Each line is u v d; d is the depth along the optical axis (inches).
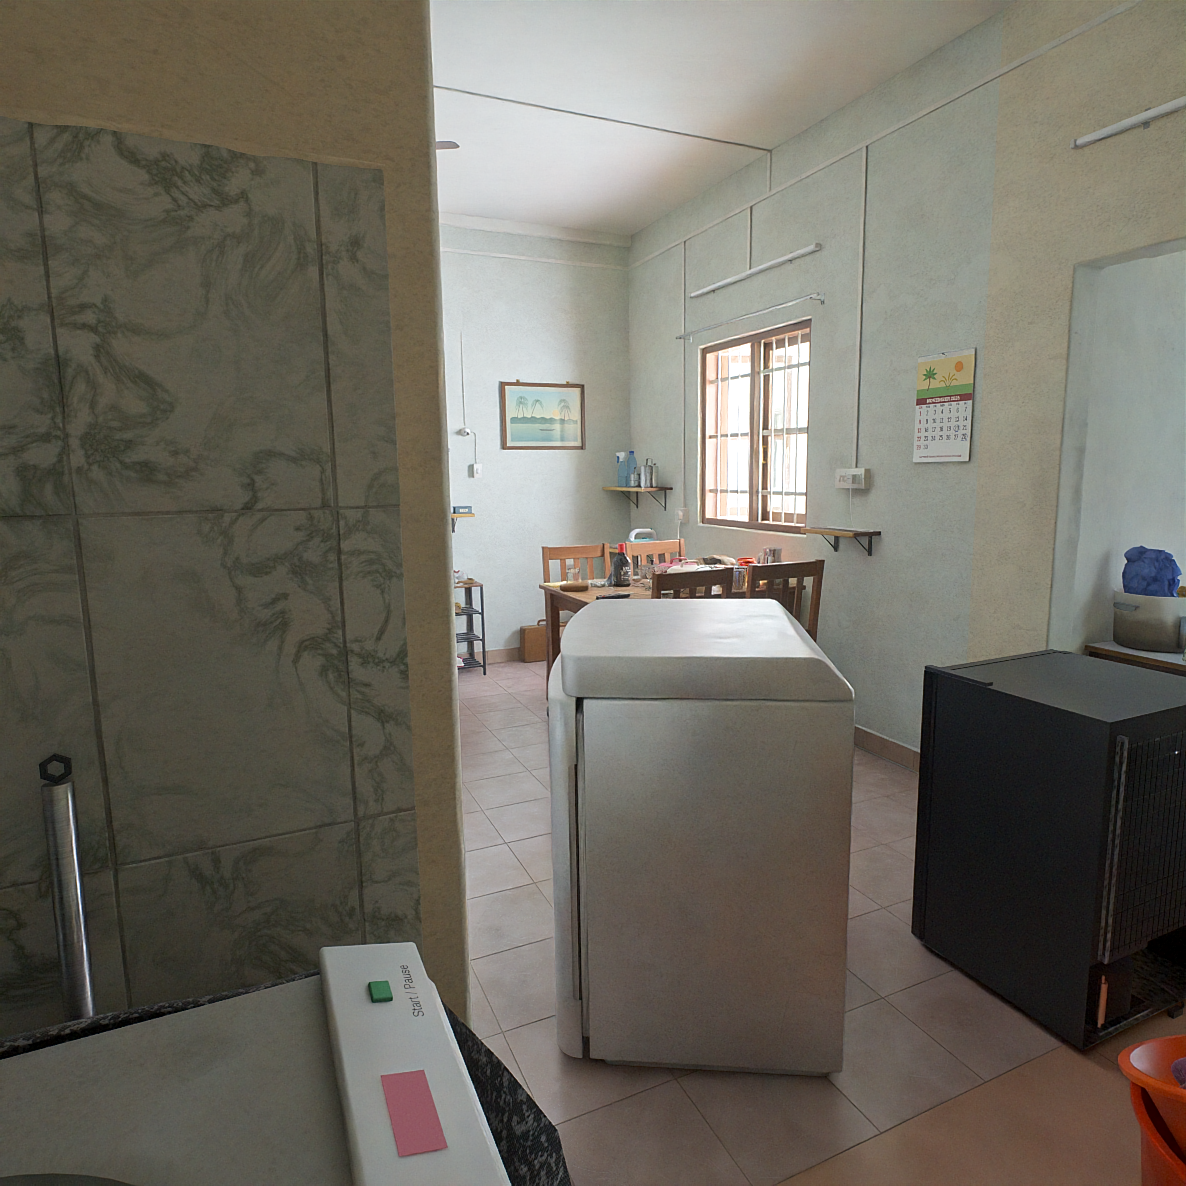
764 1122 63.83
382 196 26.93
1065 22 103.08
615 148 157.37
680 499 202.68
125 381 24.47
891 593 138.49
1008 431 115.14
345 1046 18.71
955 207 120.57
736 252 172.72
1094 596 121.96
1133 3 94.98
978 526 121.05
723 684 63.36
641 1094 66.86
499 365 207.29
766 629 73.45
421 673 29.82
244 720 27.22
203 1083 18.78
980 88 115.13
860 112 136.75
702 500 195.25
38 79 22.73
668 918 66.25
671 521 207.80
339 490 27.58
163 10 23.77
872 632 143.44
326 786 28.70
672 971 66.95
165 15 23.80
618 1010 67.97
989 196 115.13
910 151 127.54
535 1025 75.34
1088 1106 64.95
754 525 176.21
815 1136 62.43
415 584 29.28
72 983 24.76
